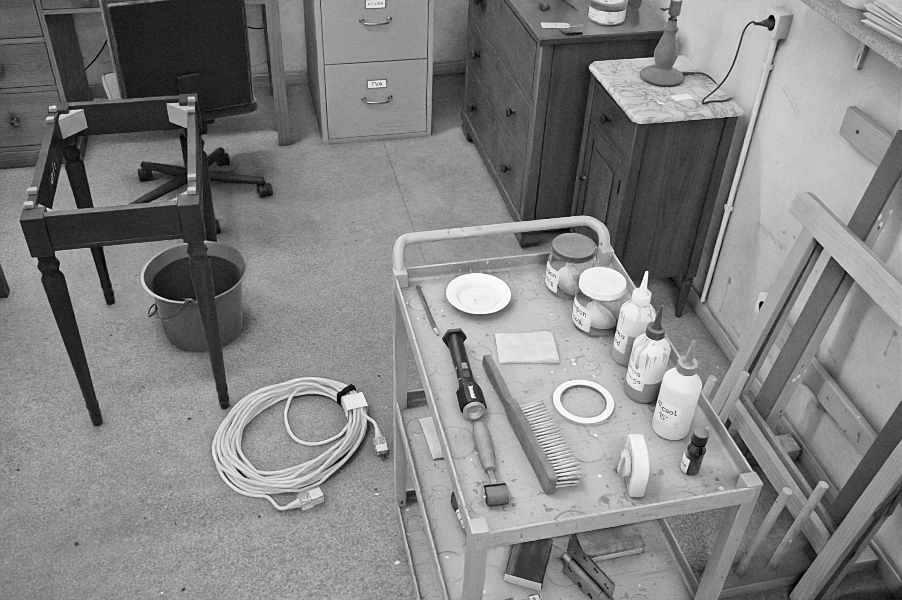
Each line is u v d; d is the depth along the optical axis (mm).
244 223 3262
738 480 1335
